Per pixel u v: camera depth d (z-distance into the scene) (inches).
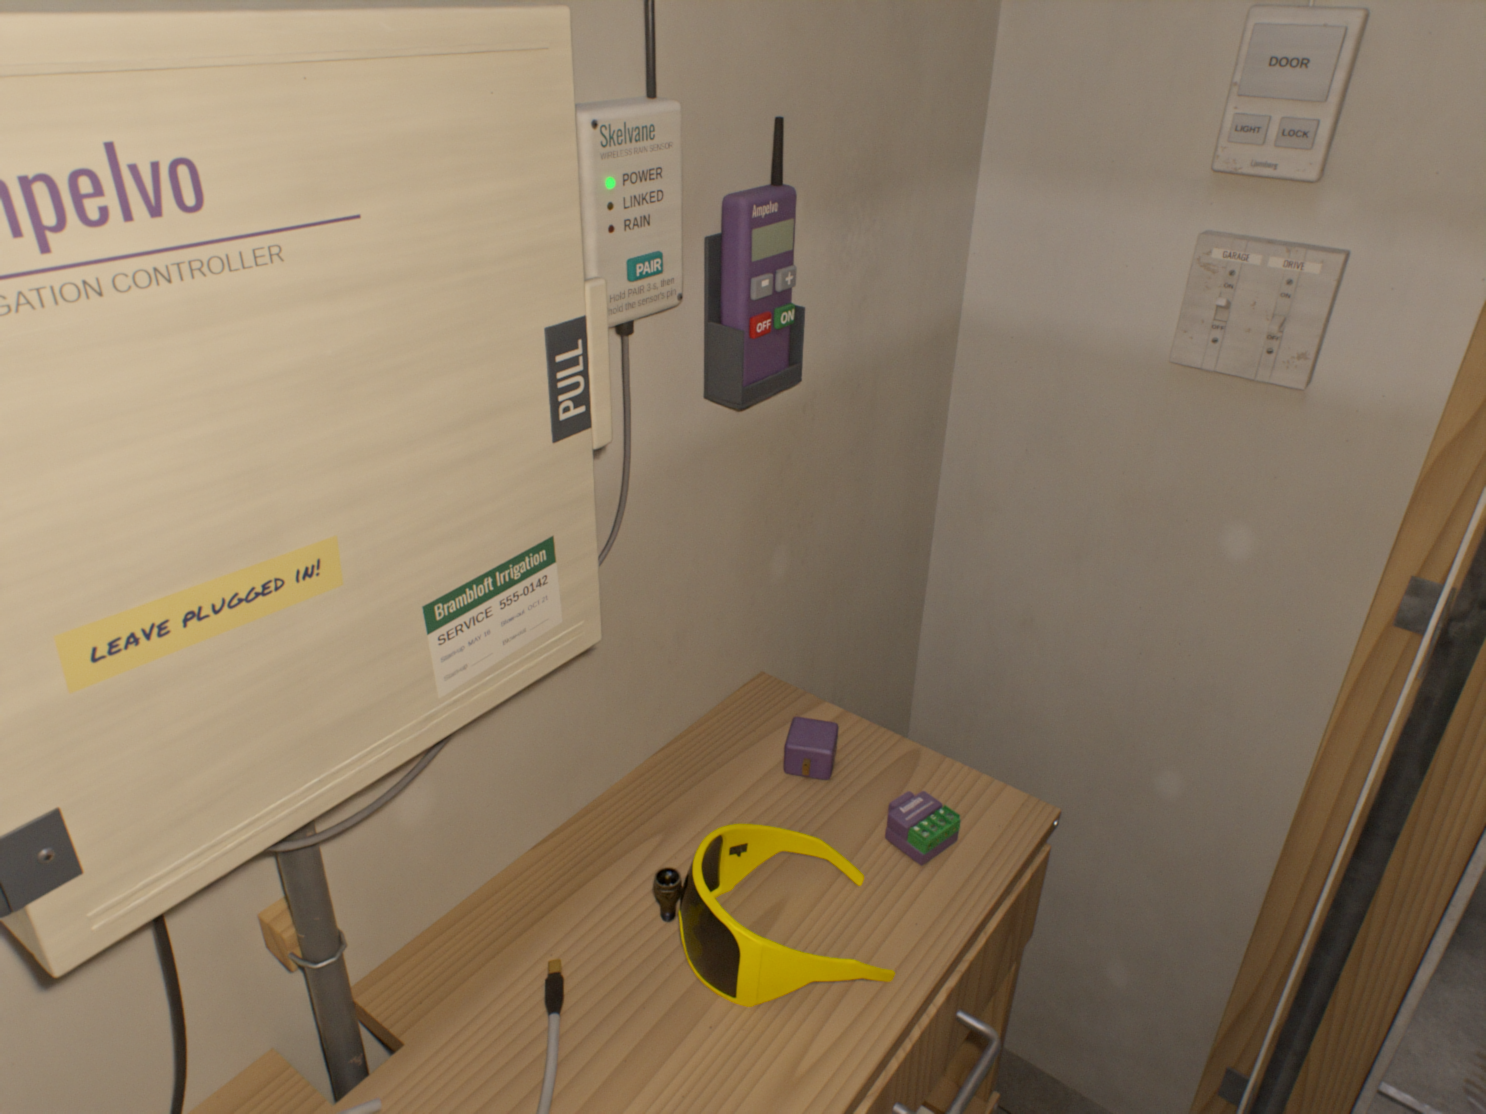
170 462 15.22
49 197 13.05
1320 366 36.86
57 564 14.44
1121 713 46.80
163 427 14.99
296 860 22.37
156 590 15.65
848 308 36.83
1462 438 33.93
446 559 19.98
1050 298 41.68
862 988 27.80
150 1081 23.49
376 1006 27.03
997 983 33.40
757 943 26.09
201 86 14.02
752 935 26.15
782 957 26.22
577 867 31.21
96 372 14.07
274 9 14.67
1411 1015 42.65
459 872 29.59
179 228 14.34
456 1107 24.75
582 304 20.74
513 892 30.34
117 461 14.64
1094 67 37.63
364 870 26.63
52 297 13.40
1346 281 35.45
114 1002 22.13
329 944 23.79
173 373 14.86
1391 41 32.45
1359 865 37.25
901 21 33.92
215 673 16.85
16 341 13.24
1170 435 40.86
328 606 18.17
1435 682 33.47
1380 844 36.54
